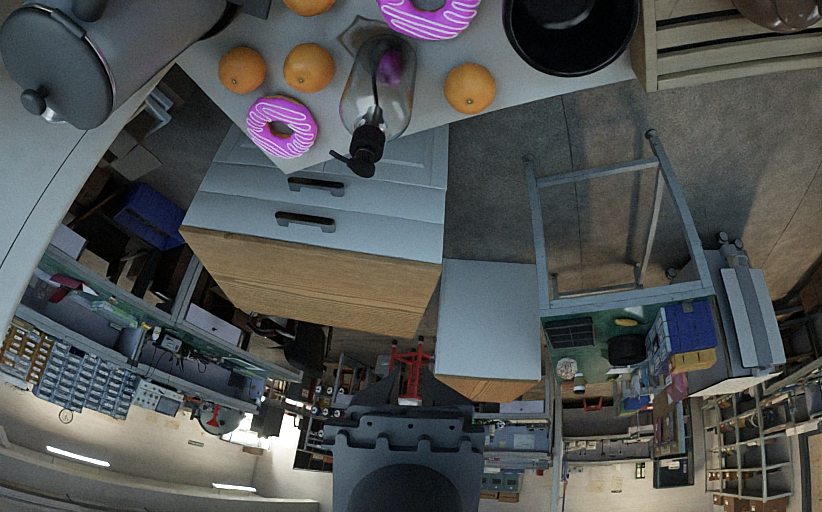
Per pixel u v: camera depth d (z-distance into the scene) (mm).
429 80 413
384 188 1075
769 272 1764
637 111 1183
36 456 4420
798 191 1151
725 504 2813
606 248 1977
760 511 1940
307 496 8034
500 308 2150
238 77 391
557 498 2974
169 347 2336
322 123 501
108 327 2307
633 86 1101
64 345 1921
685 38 242
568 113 1291
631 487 4810
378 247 971
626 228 1784
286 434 9389
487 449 3900
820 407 1563
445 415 168
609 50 261
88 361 2020
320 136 524
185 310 2144
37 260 338
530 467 3585
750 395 2764
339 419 176
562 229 1915
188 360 2861
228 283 1284
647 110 1163
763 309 1260
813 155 955
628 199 1598
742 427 2999
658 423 1378
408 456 157
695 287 887
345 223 1010
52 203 360
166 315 2022
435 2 328
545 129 1387
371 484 146
